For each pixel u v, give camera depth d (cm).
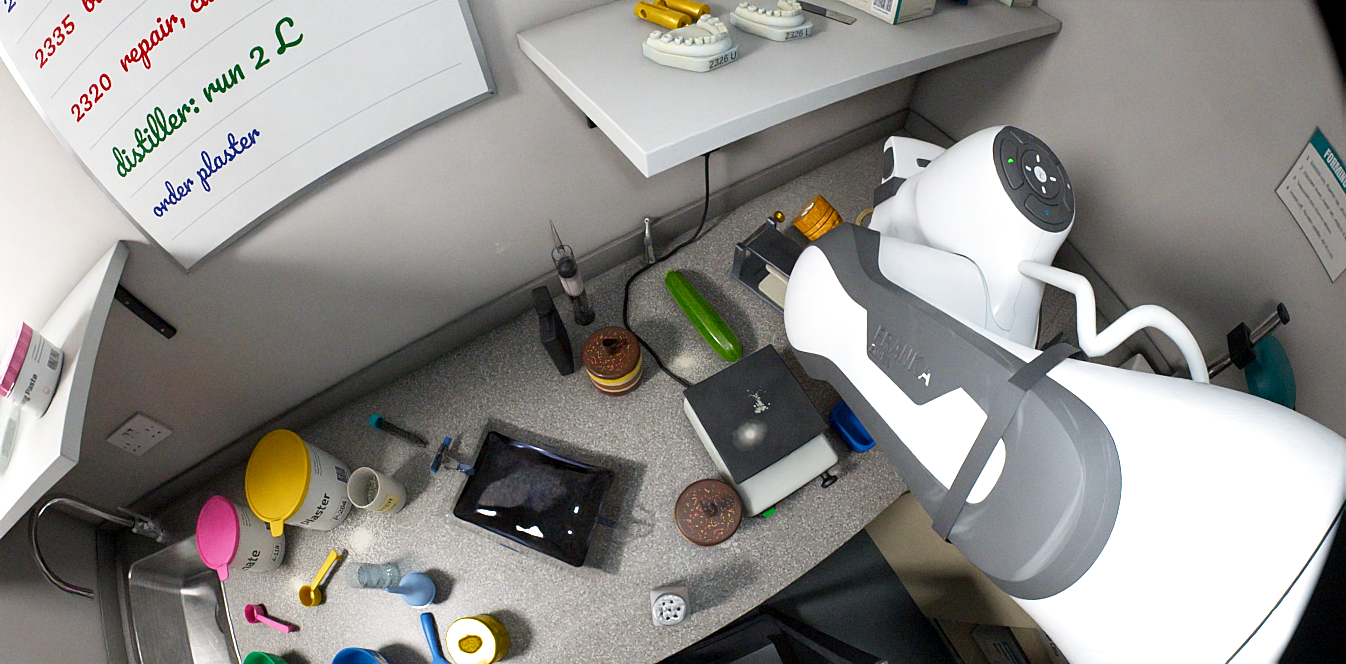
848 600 108.5
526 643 46.6
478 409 67.3
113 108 20.5
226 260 40.3
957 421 10.9
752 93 30.0
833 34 35.6
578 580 51.4
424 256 58.0
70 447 15.1
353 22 31.4
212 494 59.5
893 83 81.7
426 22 35.4
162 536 52.6
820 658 99.1
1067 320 60.6
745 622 100.9
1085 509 5.7
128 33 17.6
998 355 10.4
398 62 36.8
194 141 28.8
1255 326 21.6
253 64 28.2
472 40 39.3
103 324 23.7
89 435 37.0
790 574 48.5
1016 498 7.8
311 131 36.5
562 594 50.4
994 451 9.1
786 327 26.7
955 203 21.5
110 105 20.1
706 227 83.2
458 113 45.7
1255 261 20.6
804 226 47.0
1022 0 44.2
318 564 53.0
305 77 32.4
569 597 50.1
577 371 69.4
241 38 25.8
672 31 34.1
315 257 48.1
